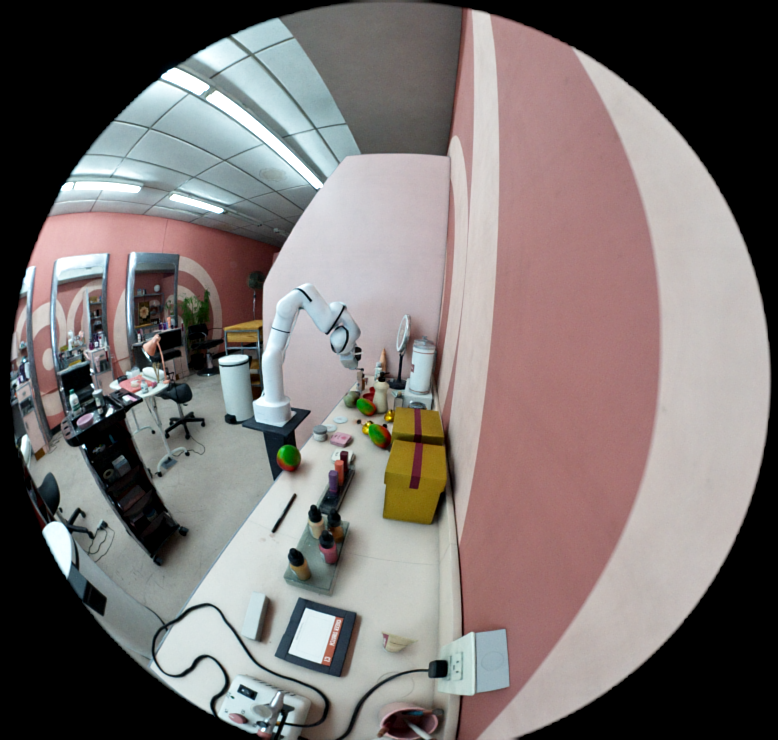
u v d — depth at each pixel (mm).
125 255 1592
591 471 102
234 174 1717
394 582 320
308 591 278
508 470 229
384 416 932
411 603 277
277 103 737
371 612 256
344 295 1366
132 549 488
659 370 59
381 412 988
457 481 450
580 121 51
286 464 549
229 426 2097
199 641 95
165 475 1194
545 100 69
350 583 310
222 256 4027
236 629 157
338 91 593
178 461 1397
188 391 1814
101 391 521
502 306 309
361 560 363
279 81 479
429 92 600
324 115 1040
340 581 311
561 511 120
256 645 143
